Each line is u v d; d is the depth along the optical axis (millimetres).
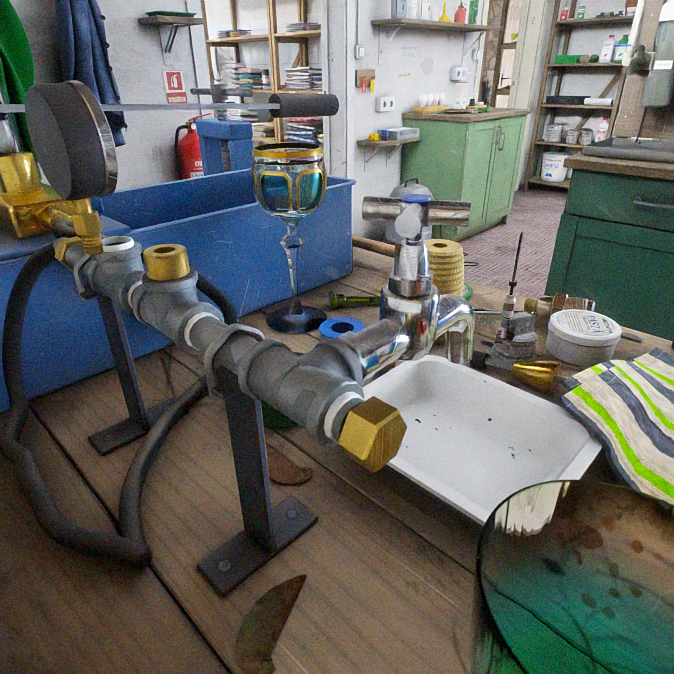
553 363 458
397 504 351
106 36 2003
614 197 1511
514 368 478
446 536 327
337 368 219
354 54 2953
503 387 417
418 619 278
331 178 708
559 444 386
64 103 252
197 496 360
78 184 267
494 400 421
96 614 282
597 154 1559
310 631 272
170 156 2364
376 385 422
